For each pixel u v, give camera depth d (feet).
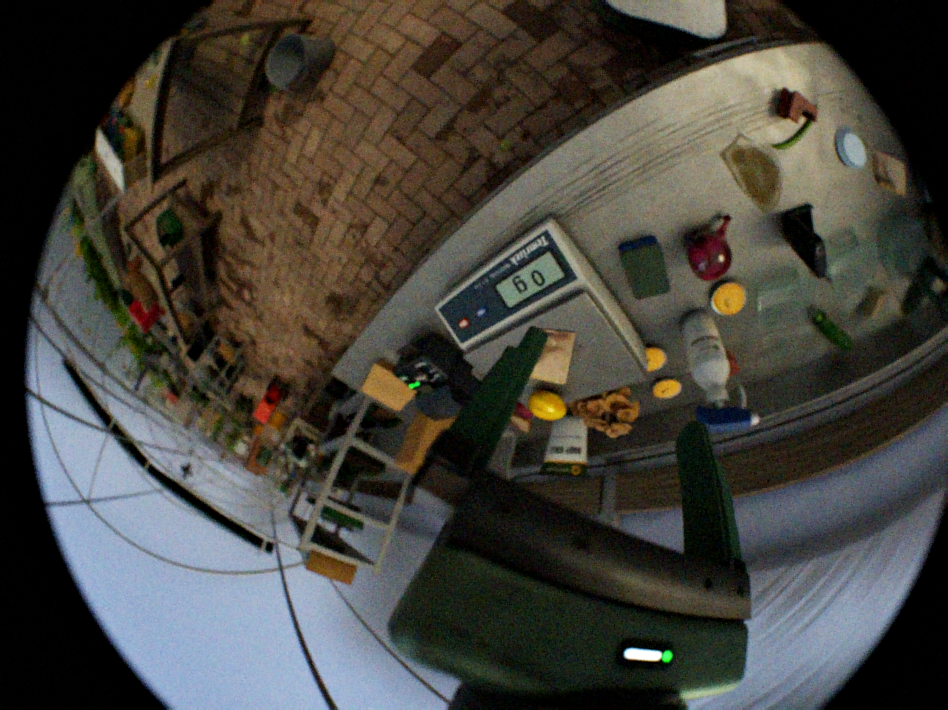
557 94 2.445
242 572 5.224
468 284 1.596
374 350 2.625
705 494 0.357
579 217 1.253
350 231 4.872
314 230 4.953
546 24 1.592
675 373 1.911
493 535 0.179
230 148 3.102
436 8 1.461
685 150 0.812
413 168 3.693
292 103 2.588
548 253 1.278
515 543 0.179
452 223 4.423
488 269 1.483
